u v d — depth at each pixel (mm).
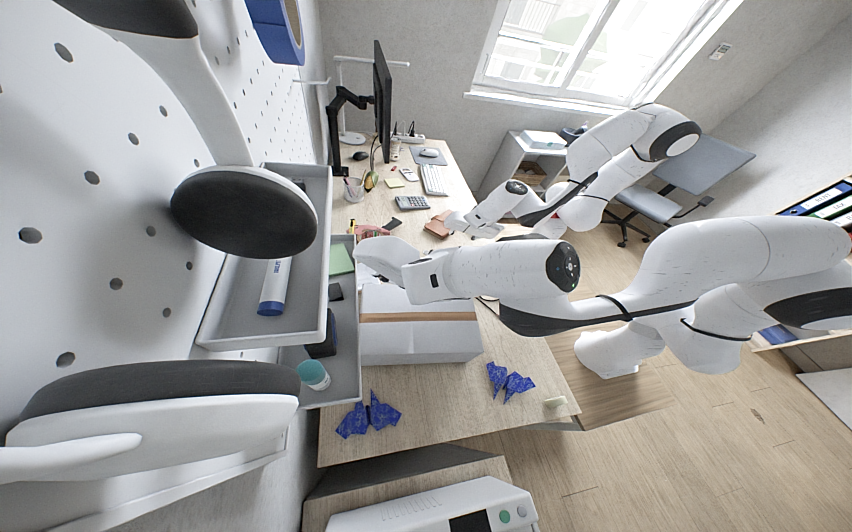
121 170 121
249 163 146
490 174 2258
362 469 803
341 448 589
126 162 124
